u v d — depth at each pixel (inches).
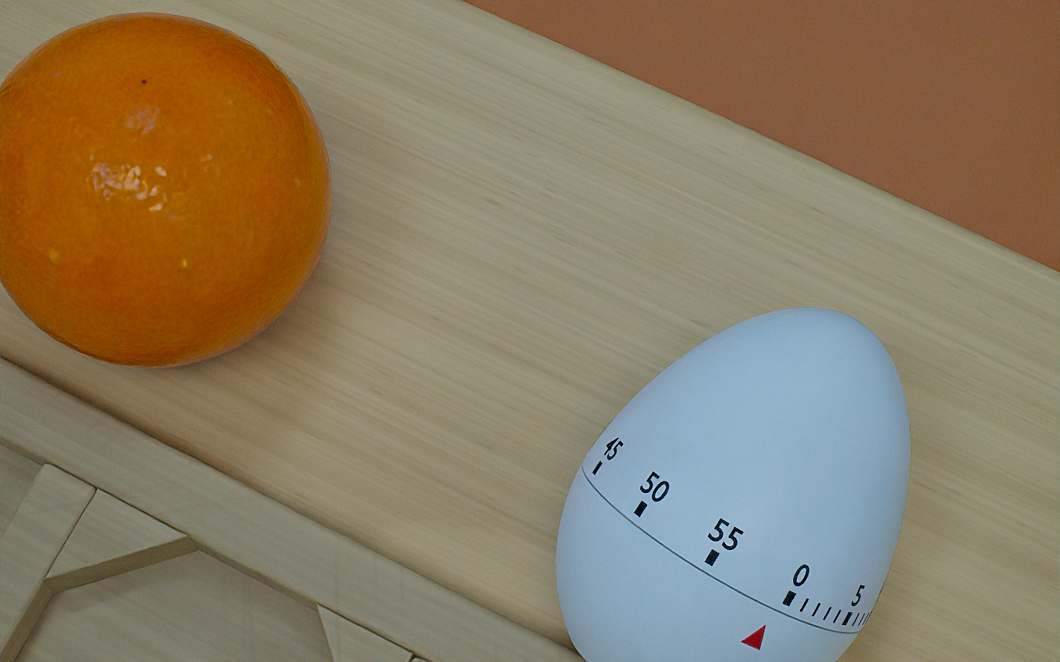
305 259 17.99
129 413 19.25
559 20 33.69
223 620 18.31
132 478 18.29
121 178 16.90
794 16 33.73
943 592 18.49
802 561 16.09
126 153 16.91
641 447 16.52
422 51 20.50
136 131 16.95
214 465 19.06
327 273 19.70
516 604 18.55
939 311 19.42
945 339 19.33
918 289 19.51
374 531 18.81
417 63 20.46
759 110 33.06
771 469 16.07
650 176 19.97
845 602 16.41
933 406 19.10
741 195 19.88
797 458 16.10
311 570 17.96
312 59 20.50
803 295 19.51
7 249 17.44
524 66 20.42
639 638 16.38
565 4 33.81
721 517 16.04
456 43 20.52
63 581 18.18
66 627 18.31
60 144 17.01
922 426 19.04
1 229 17.41
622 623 16.42
